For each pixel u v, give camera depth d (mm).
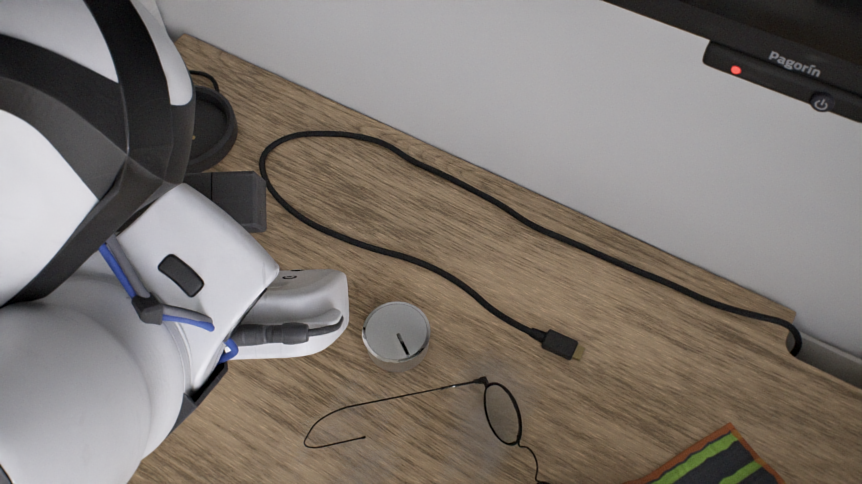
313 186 691
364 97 718
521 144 649
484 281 637
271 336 413
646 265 642
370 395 586
